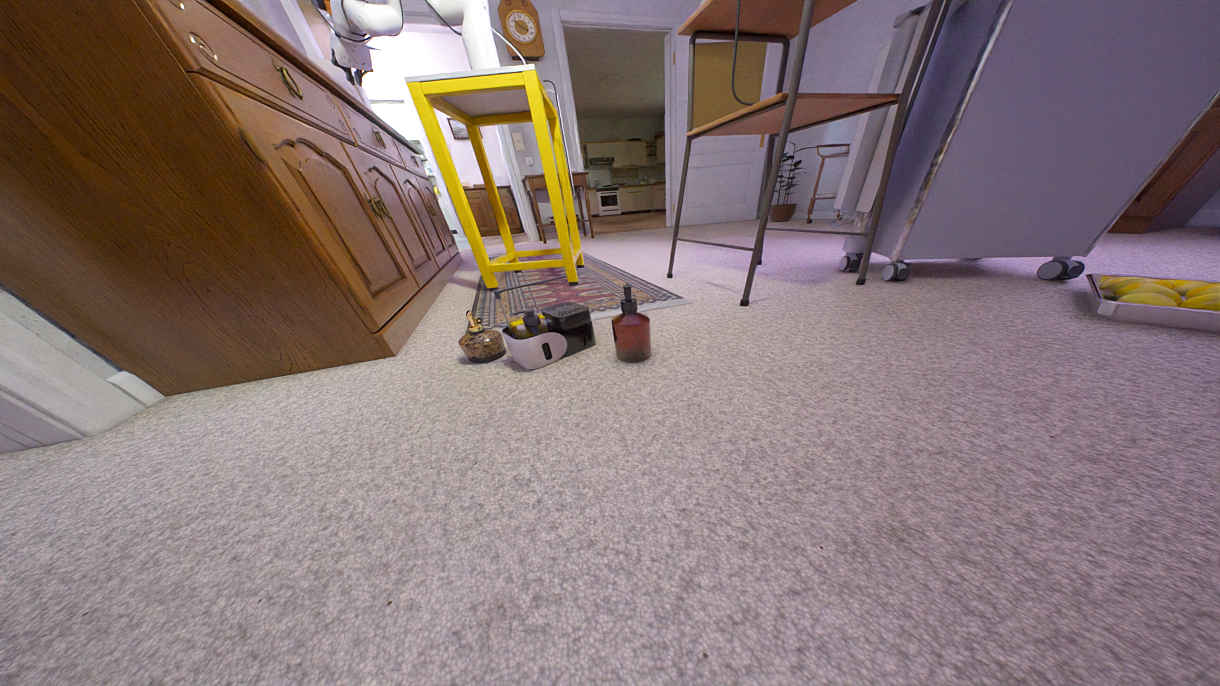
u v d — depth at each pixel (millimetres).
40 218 461
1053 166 750
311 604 265
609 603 250
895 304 804
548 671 216
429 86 876
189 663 235
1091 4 607
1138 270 907
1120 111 675
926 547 270
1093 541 265
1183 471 317
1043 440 367
